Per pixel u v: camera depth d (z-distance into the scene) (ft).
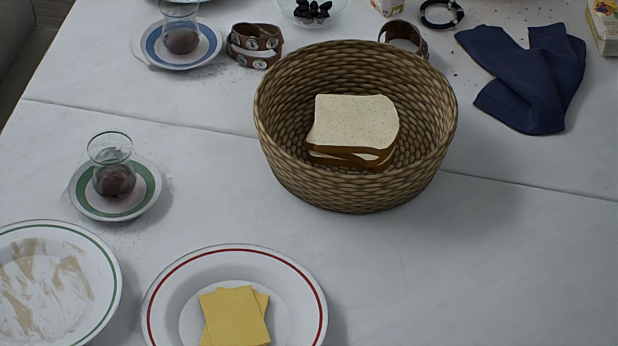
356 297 4.670
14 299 4.600
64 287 4.648
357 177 4.710
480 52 5.587
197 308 4.597
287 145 5.182
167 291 4.592
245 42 5.501
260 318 4.525
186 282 4.636
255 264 4.695
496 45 5.648
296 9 5.770
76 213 4.931
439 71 5.138
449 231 4.906
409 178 4.803
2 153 5.156
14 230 4.772
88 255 4.706
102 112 5.362
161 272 4.637
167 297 4.575
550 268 4.781
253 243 4.844
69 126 5.275
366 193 4.785
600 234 4.907
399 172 4.735
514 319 4.607
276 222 4.922
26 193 5.000
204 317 4.569
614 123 5.356
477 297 4.678
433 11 5.859
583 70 5.534
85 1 5.871
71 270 4.706
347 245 4.846
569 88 5.435
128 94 5.419
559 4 5.928
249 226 4.904
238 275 4.694
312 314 4.532
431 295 4.682
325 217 4.945
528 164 5.170
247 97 5.418
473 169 5.144
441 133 5.125
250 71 5.536
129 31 5.717
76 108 5.360
